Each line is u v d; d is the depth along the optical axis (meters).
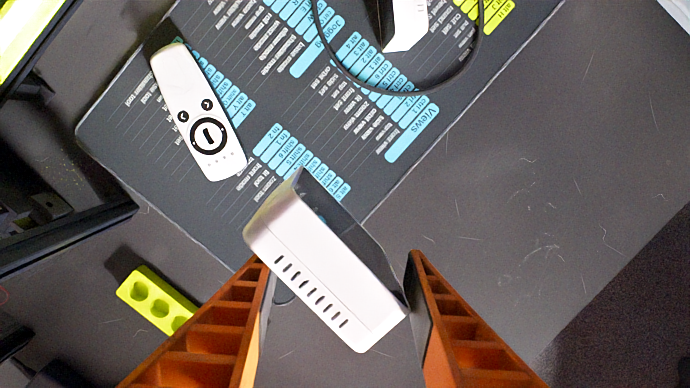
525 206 0.465
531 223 0.468
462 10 0.430
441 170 0.457
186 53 0.412
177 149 0.443
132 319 0.473
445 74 0.439
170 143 0.442
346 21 0.429
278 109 0.440
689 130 0.457
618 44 0.442
